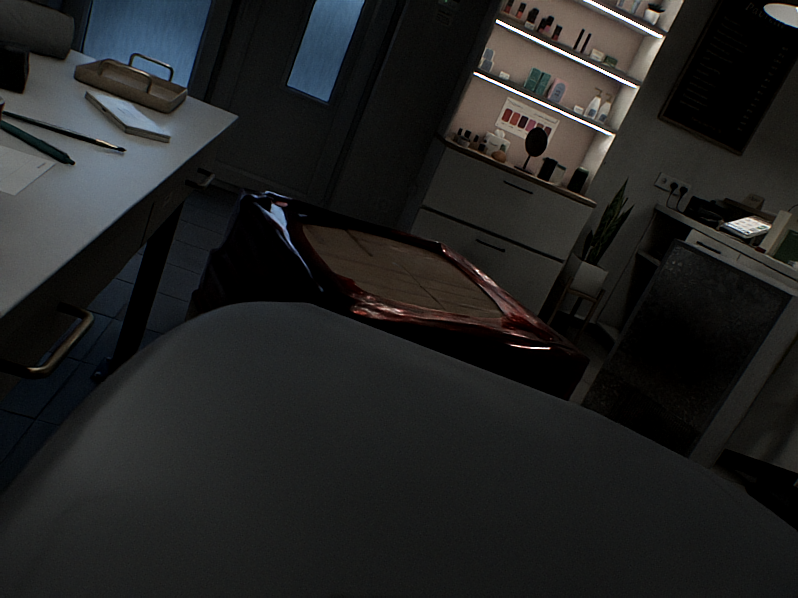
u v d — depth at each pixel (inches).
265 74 148.85
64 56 54.91
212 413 2.06
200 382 2.18
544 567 2.05
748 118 154.65
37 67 48.50
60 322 26.88
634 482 2.82
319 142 155.43
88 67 52.57
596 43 144.83
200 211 134.38
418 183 147.43
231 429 2.03
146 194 32.04
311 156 156.42
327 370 2.63
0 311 17.88
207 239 120.94
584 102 149.26
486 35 133.12
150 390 2.04
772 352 100.94
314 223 83.03
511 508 2.24
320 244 73.65
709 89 151.31
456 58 143.97
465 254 143.57
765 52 149.44
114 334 78.34
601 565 2.17
